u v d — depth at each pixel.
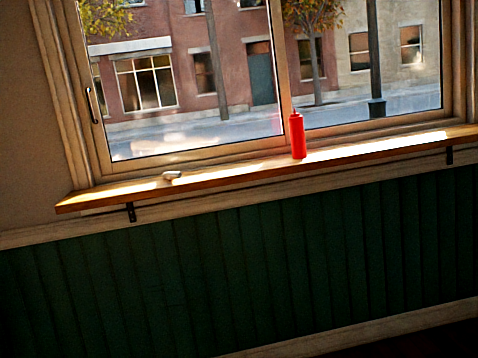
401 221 1.721
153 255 1.565
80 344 1.591
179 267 1.594
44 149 1.424
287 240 1.649
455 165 1.705
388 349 1.760
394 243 1.738
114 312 1.587
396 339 1.816
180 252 1.581
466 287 1.853
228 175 1.361
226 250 1.612
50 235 1.477
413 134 1.625
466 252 1.812
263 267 1.656
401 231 1.732
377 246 1.727
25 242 1.467
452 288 1.841
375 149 1.445
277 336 1.739
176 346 1.665
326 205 1.645
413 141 1.490
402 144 1.465
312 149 1.608
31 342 1.555
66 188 1.465
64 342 1.578
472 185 1.744
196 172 1.481
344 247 1.701
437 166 1.690
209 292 1.638
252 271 1.651
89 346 1.599
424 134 1.594
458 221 1.770
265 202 1.597
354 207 1.669
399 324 1.829
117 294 1.574
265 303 1.693
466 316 1.882
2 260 1.470
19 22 1.327
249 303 1.680
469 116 1.694
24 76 1.364
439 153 1.690
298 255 1.672
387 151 1.434
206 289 1.636
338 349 1.796
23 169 1.426
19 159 1.417
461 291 1.853
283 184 1.585
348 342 1.802
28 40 1.343
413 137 1.565
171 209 1.536
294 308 1.722
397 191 1.687
